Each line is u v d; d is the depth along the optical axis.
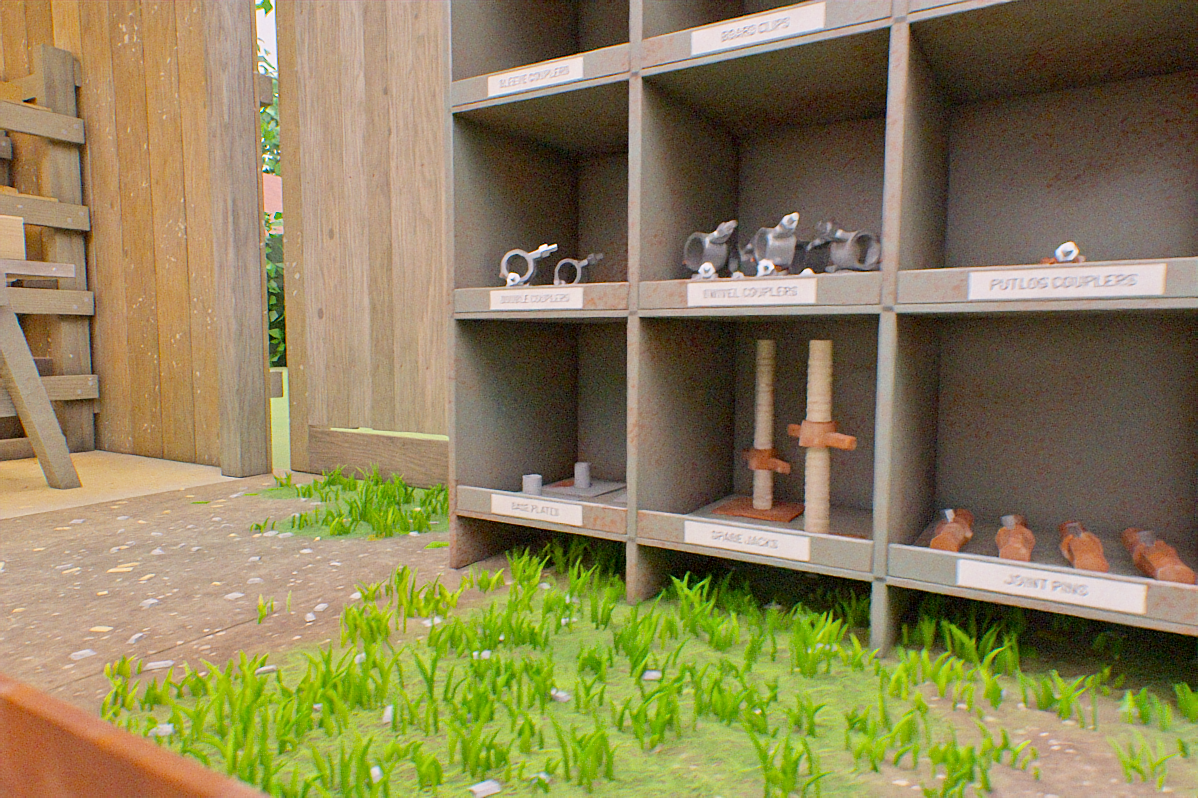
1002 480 1.405
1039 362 1.363
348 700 0.980
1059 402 1.352
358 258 2.410
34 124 2.837
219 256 2.470
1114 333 1.305
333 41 2.404
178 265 2.758
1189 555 1.222
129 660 1.056
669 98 1.334
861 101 1.373
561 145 1.683
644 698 0.914
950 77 1.251
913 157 1.122
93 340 3.084
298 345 2.577
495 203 1.572
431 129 2.222
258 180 2.507
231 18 2.409
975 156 1.394
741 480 1.664
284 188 2.560
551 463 1.784
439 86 2.190
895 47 1.047
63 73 2.949
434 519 1.943
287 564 1.559
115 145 2.908
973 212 1.401
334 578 1.468
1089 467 1.336
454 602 1.304
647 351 1.308
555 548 1.614
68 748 0.322
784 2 1.552
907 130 1.075
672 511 1.419
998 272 1.000
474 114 1.456
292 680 1.038
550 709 0.956
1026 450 1.382
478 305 1.449
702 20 1.432
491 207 1.562
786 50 1.131
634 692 1.002
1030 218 1.357
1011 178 1.368
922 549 1.071
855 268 1.254
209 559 1.595
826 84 1.281
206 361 2.712
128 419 2.992
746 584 1.315
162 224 2.791
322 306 2.515
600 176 1.795
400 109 2.277
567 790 0.787
